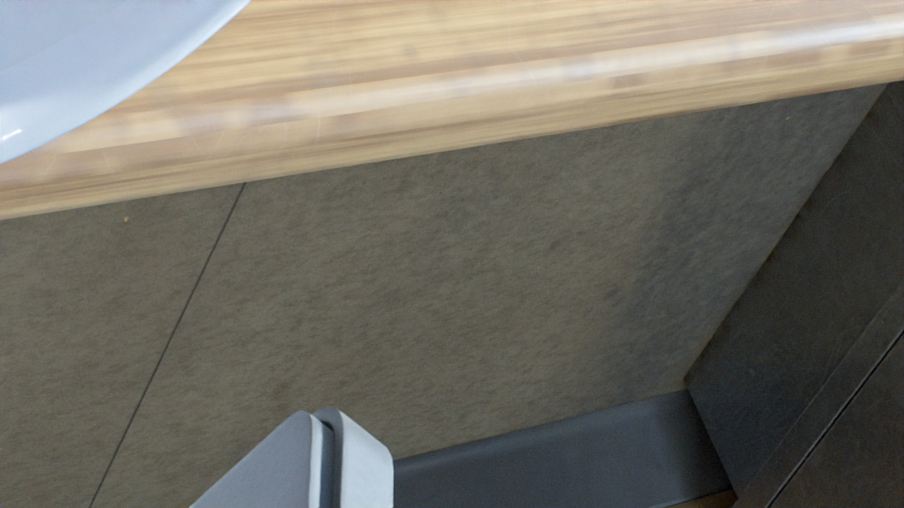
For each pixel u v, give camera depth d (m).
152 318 2.056
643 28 0.352
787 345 2.565
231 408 2.241
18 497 2.168
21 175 0.291
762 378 2.601
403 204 2.122
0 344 1.970
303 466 0.179
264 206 2.013
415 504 2.495
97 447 2.172
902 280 2.424
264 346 2.186
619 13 0.351
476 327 2.365
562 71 0.340
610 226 2.347
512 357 2.453
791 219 2.539
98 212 1.900
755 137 2.360
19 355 1.996
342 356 2.273
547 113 0.341
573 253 2.351
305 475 0.179
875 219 2.446
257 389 2.239
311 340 2.221
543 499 2.575
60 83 0.253
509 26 0.339
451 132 0.332
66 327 2.000
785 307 2.562
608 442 2.657
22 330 1.970
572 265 2.368
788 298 2.557
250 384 2.225
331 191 2.047
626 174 2.285
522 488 2.570
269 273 2.096
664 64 0.351
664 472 2.672
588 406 2.635
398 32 0.329
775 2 0.369
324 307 2.188
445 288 2.274
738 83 0.363
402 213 2.133
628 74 0.347
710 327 2.640
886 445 2.395
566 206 2.273
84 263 1.943
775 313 2.575
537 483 2.583
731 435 2.649
